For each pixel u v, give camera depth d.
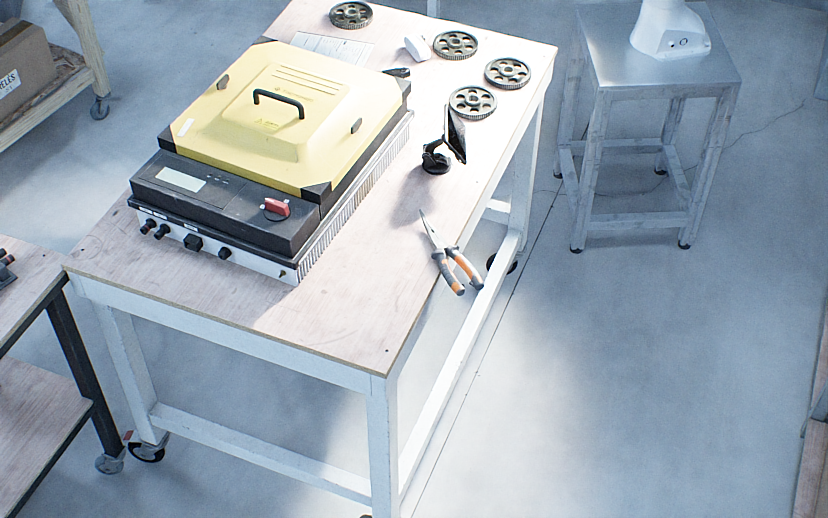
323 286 1.977
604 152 3.323
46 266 2.038
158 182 1.983
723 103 2.743
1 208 3.291
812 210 3.299
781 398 2.784
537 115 2.606
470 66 2.476
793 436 2.699
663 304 3.017
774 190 3.364
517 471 2.622
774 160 3.469
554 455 2.655
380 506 2.272
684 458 2.651
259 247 1.937
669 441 2.687
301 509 2.544
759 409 2.758
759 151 3.501
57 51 3.488
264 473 2.615
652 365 2.860
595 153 2.860
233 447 2.368
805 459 2.535
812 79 3.786
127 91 3.720
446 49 2.520
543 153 3.489
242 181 1.987
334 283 1.982
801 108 3.666
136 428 2.708
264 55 2.236
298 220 1.913
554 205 3.310
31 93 3.300
